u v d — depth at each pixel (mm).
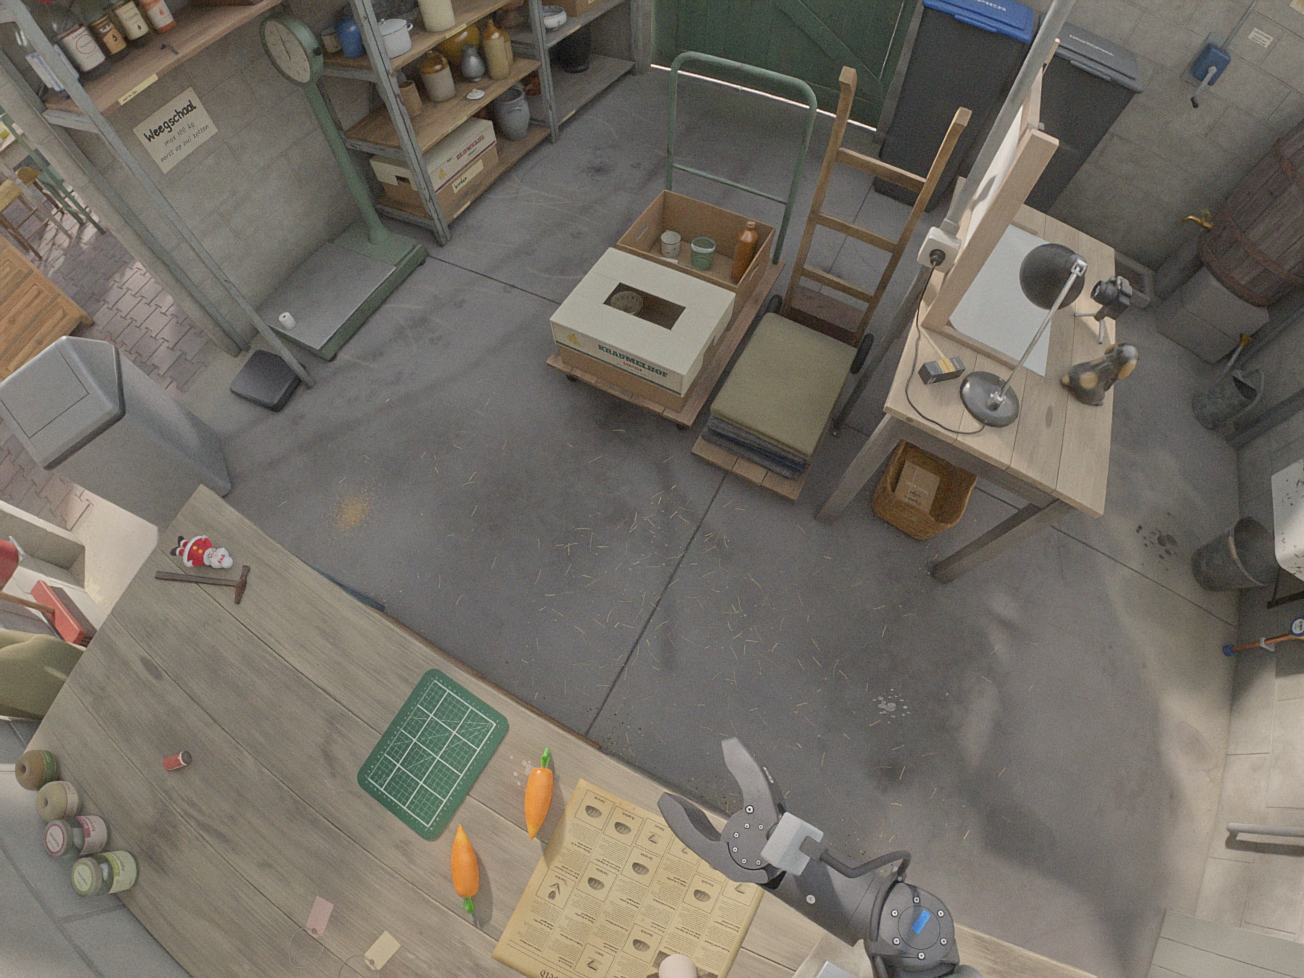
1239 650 1597
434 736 831
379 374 2183
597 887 743
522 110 2561
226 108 1649
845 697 1660
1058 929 1319
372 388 2154
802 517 1914
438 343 2245
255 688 856
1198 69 1612
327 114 1785
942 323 1269
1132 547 1851
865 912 367
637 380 1835
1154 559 1828
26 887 561
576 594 1805
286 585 936
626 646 1735
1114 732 1569
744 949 703
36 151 3108
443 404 2116
